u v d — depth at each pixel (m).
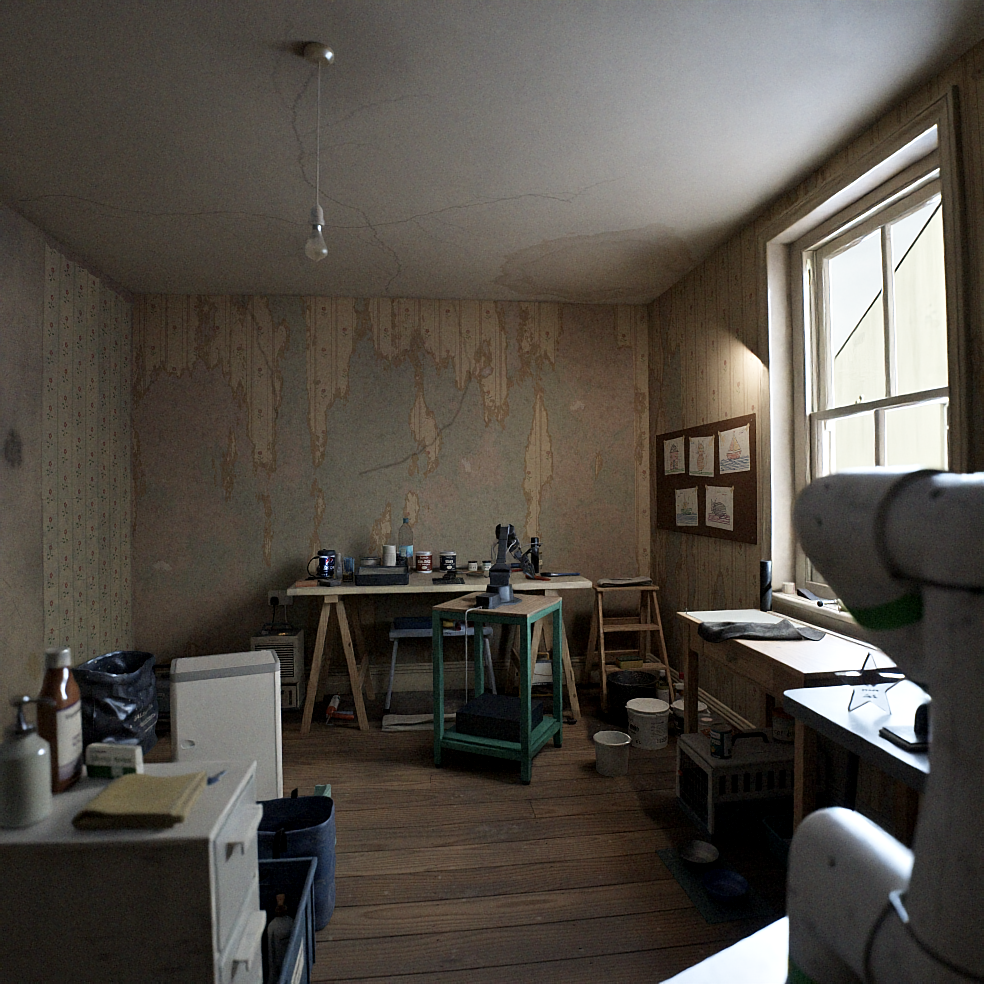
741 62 1.794
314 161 2.353
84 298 3.289
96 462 3.429
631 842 2.288
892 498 0.581
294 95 1.943
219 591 3.941
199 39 1.673
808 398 2.704
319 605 4.017
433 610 2.946
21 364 2.748
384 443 4.076
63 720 1.007
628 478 4.275
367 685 3.919
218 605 3.940
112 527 3.611
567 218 2.893
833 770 2.349
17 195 2.533
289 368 4.005
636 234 3.078
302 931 1.547
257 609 3.969
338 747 3.178
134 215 2.773
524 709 2.759
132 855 0.877
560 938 1.784
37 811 0.903
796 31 1.658
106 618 3.521
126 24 1.601
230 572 3.950
